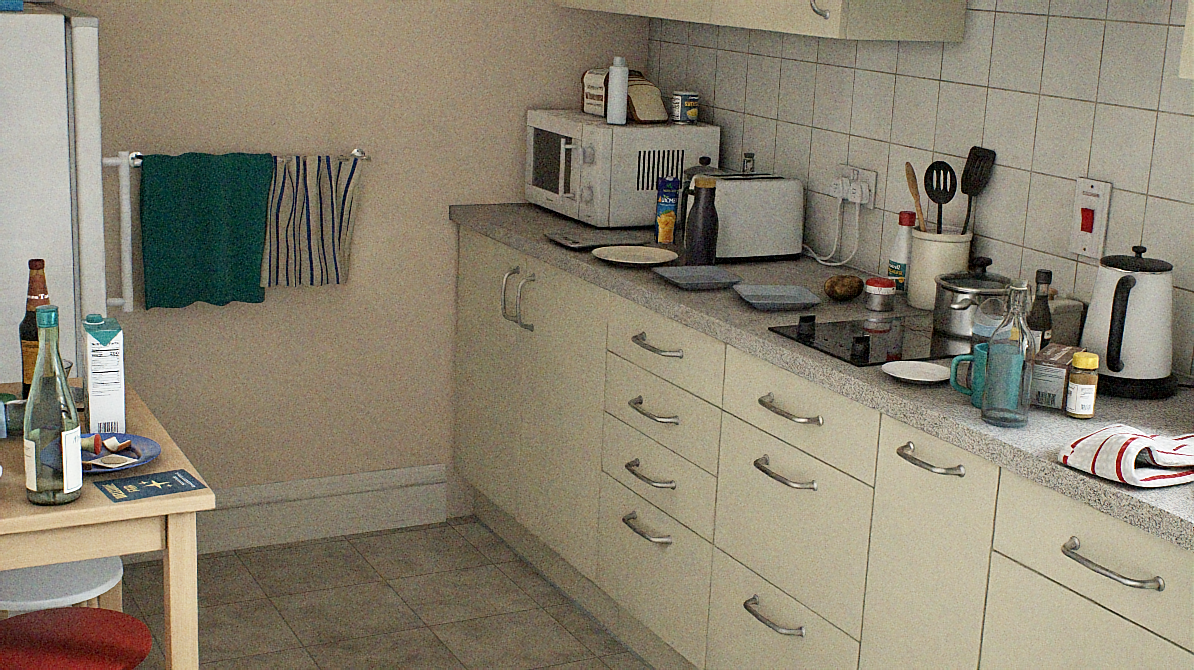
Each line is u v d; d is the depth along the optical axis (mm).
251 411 4143
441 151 4223
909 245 3349
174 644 2485
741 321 3051
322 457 4267
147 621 3724
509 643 3697
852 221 3636
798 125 3803
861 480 2714
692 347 3197
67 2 3700
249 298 3982
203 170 3853
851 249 3647
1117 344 2562
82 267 3226
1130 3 2844
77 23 3111
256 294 3983
